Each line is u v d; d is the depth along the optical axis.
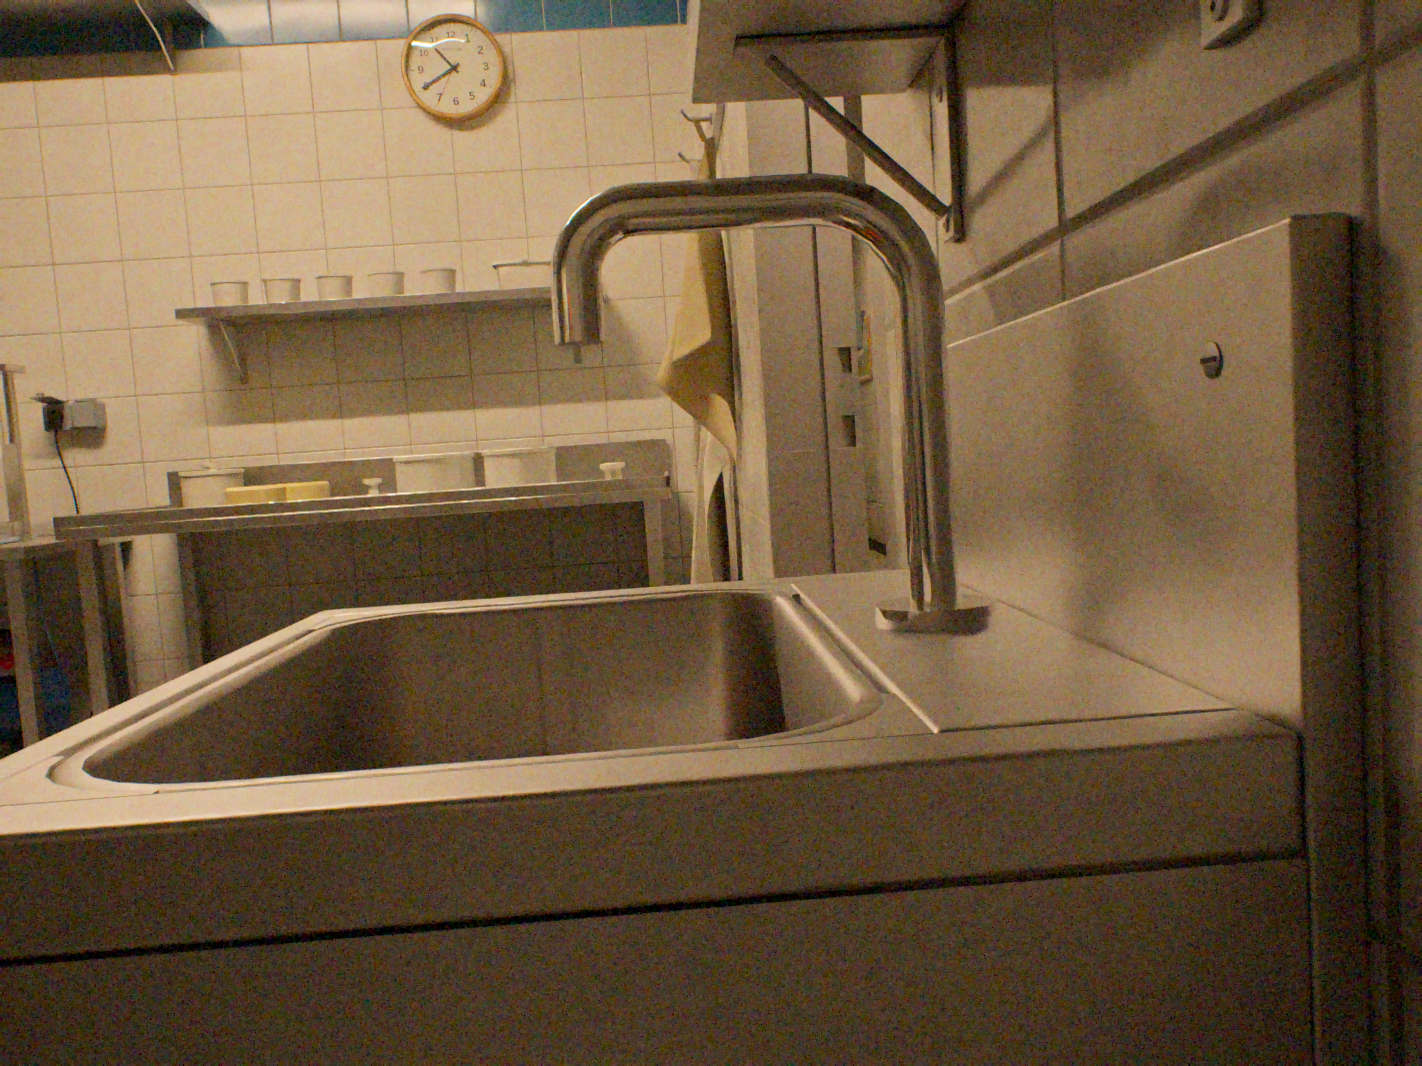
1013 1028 0.277
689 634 0.629
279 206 3.489
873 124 0.810
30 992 0.265
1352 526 0.272
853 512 1.828
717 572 2.691
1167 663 0.350
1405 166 0.248
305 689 0.530
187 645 3.571
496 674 0.626
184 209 3.476
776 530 1.824
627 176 3.533
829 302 1.802
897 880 0.273
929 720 0.311
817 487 1.823
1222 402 0.304
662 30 3.506
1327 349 0.269
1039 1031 0.278
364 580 3.583
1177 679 0.344
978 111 0.557
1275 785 0.276
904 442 0.464
